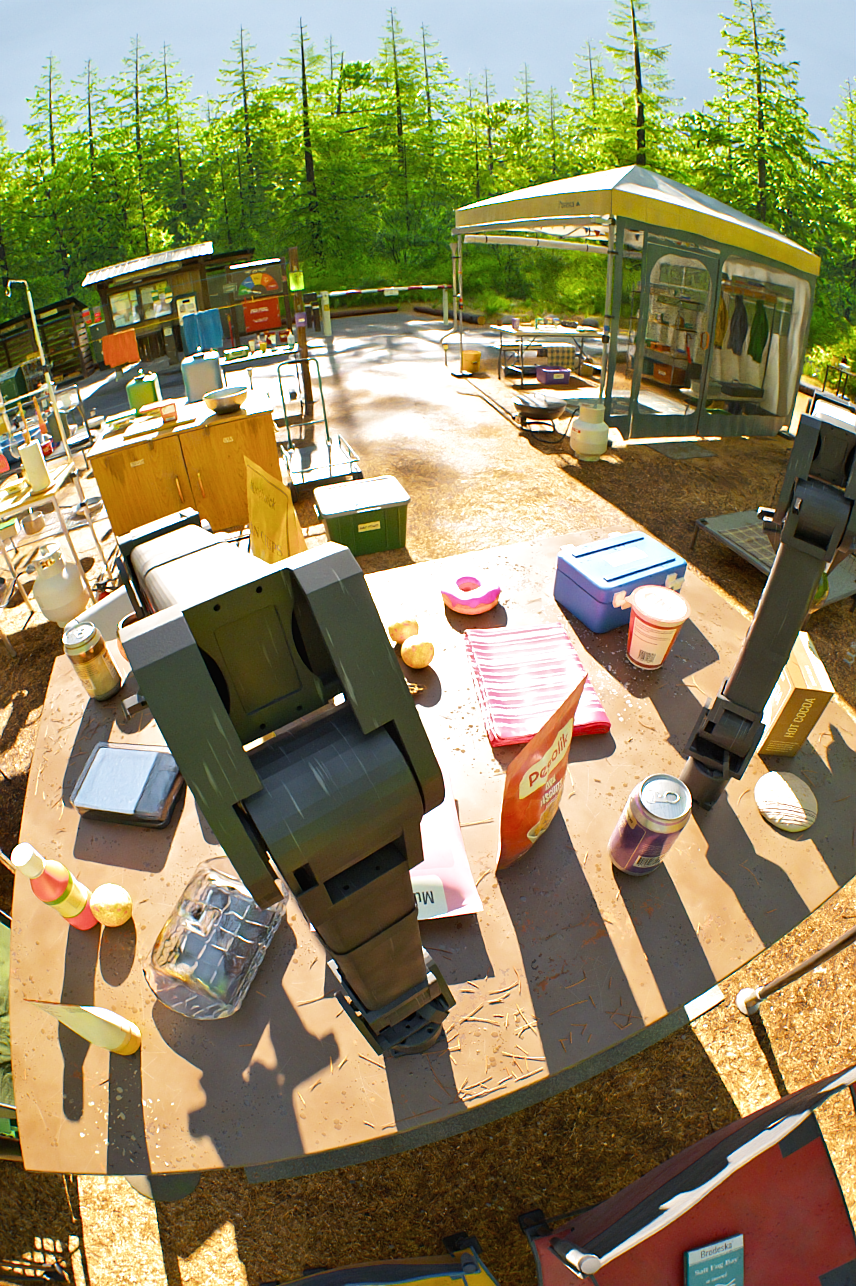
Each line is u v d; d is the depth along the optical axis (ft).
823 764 2.039
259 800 0.576
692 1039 3.597
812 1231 1.317
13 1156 1.449
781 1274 1.154
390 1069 1.319
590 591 2.705
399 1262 1.529
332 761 0.616
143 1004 1.435
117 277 26.213
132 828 1.981
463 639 2.808
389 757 0.634
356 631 0.609
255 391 8.243
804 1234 1.332
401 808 0.639
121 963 1.541
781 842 1.783
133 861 1.865
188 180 68.583
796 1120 1.113
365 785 0.615
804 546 1.383
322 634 0.591
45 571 7.821
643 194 9.687
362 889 0.689
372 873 0.702
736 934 1.537
